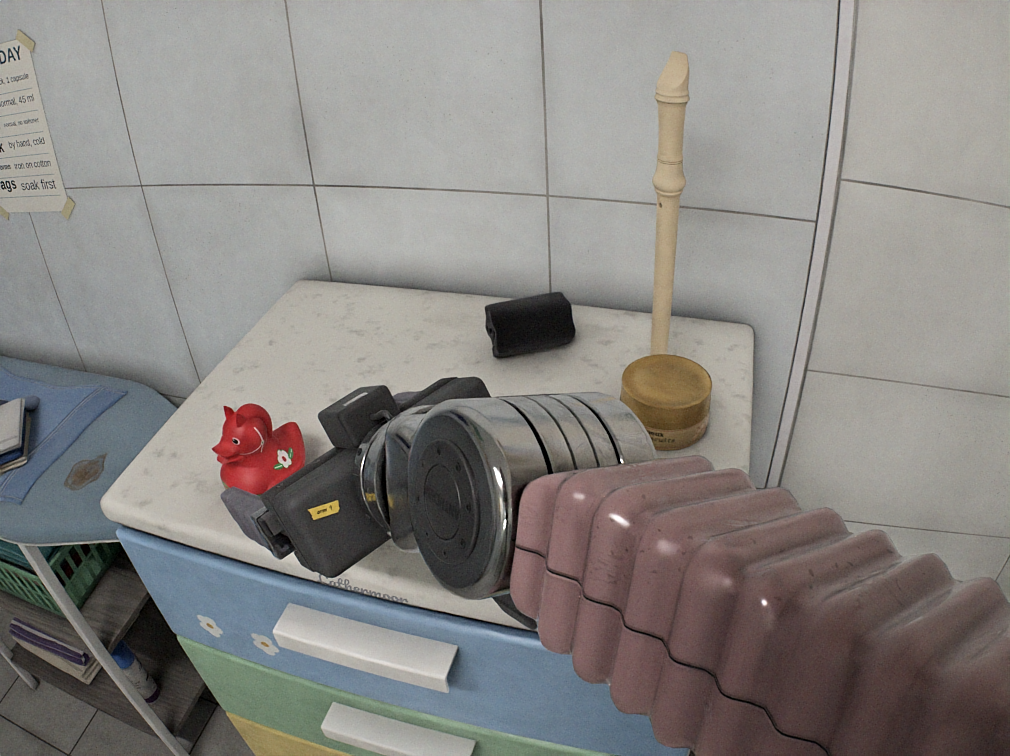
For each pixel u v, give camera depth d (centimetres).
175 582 69.5
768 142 73.0
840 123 69.4
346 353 84.2
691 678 18.0
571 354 81.5
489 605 56.1
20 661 151.3
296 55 82.0
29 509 97.5
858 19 63.1
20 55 91.6
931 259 74.9
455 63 77.8
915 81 64.6
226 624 71.3
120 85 90.7
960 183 68.9
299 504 35.2
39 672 149.2
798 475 97.8
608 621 21.0
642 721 59.6
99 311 118.8
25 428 110.1
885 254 76.5
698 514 19.7
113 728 152.6
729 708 16.7
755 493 21.4
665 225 66.8
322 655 61.1
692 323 85.1
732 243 81.0
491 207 87.1
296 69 83.1
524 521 23.9
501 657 59.0
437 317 89.2
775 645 16.0
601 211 83.5
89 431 112.2
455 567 26.9
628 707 20.2
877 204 73.6
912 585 16.1
